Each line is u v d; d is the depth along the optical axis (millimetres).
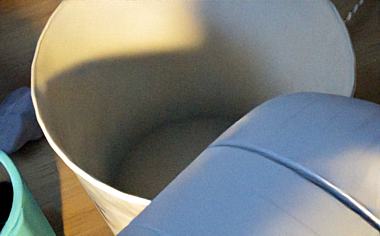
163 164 542
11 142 542
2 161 418
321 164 175
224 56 498
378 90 567
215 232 170
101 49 454
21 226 400
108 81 478
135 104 518
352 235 165
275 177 176
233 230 169
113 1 435
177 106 544
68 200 536
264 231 167
